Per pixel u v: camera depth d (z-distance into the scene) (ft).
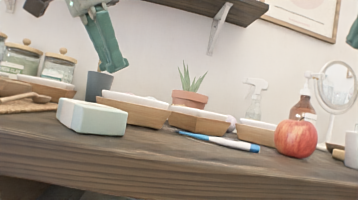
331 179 0.681
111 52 1.008
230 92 2.494
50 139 0.530
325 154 1.699
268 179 0.624
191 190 0.587
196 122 1.355
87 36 2.241
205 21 2.441
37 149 0.523
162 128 1.343
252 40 2.533
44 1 0.916
